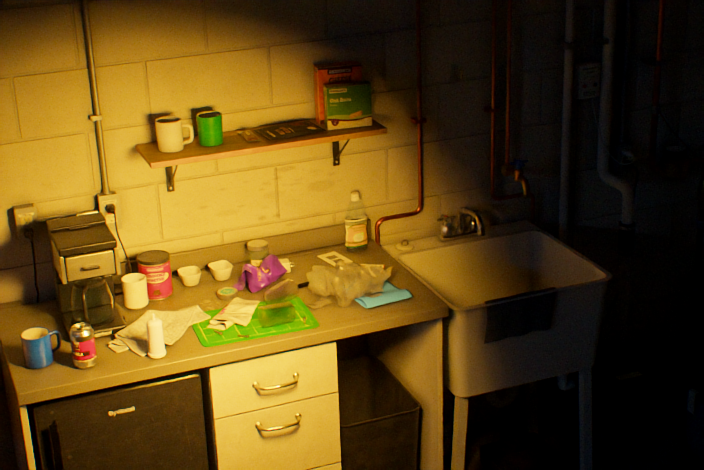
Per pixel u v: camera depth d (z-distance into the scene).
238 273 4.009
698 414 4.453
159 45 3.762
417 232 4.347
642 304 4.860
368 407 4.362
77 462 3.483
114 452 3.517
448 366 3.952
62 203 3.817
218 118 3.761
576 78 4.351
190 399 3.552
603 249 4.690
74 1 3.623
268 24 3.872
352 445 3.894
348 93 3.885
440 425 3.920
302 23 3.914
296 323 3.635
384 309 3.712
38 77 3.656
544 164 4.453
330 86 3.877
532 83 4.315
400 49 4.075
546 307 3.903
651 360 4.491
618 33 4.380
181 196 3.959
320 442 3.744
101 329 3.581
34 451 3.655
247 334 3.576
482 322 3.848
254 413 3.618
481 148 4.327
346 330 3.614
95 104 3.725
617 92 4.465
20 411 3.352
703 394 4.410
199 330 3.612
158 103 3.824
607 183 4.447
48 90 3.681
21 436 3.512
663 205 4.729
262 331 3.592
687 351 5.039
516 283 4.421
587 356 4.078
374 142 4.158
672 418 4.790
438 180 4.306
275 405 3.646
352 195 4.085
